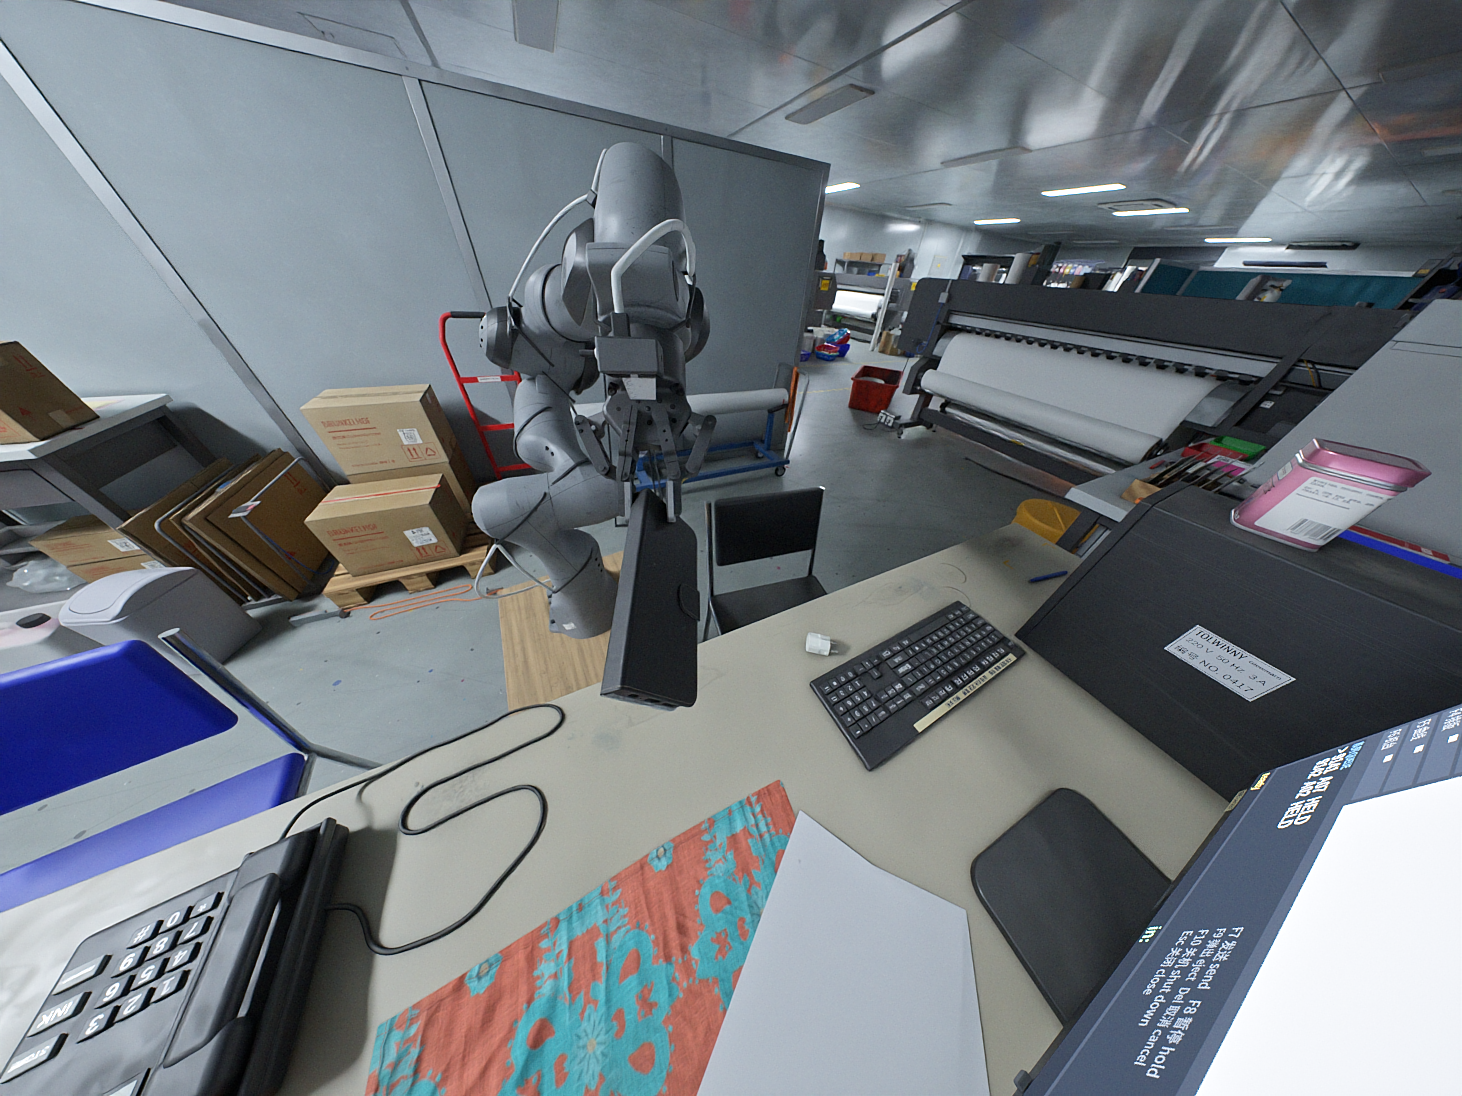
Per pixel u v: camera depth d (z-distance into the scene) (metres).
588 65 3.360
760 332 2.482
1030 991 0.365
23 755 0.510
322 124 1.283
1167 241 10.619
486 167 1.509
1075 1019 0.282
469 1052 0.316
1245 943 0.245
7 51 0.999
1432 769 0.275
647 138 1.678
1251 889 0.284
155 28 1.070
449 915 0.381
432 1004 0.335
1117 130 3.807
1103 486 1.011
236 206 1.299
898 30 2.549
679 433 0.331
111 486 1.550
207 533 1.265
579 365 0.700
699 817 0.462
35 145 1.088
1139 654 0.557
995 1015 0.351
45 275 1.213
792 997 0.350
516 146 1.513
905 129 4.216
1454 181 4.439
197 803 0.633
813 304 6.376
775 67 3.142
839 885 0.416
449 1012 0.332
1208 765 0.517
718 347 2.409
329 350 1.609
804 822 0.462
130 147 1.154
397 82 1.302
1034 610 0.800
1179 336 1.878
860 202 8.586
